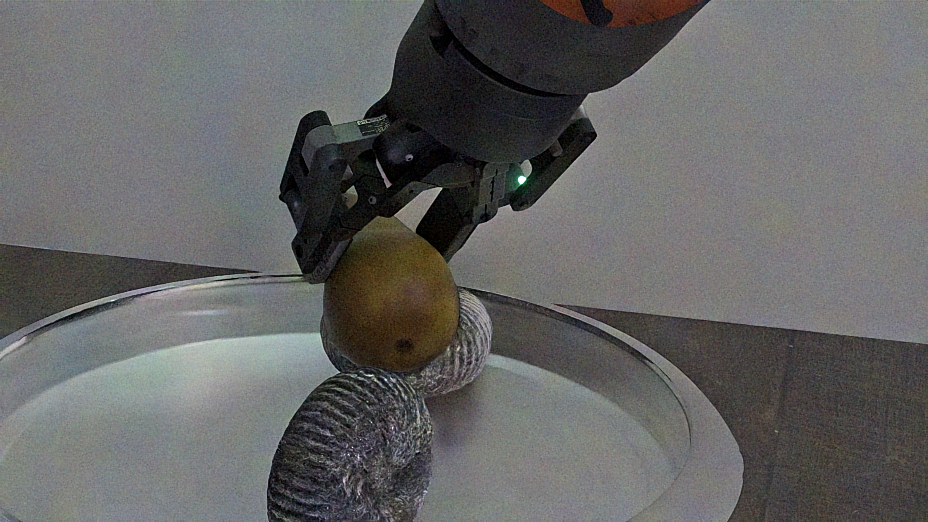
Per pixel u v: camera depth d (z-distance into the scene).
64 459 0.989
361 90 1.190
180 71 1.208
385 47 1.178
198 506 0.950
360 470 0.855
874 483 1.011
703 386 1.110
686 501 0.906
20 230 1.263
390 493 0.888
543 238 1.198
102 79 1.219
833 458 1.035
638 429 1.043
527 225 1.197
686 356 1.146
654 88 1.155
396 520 0.890
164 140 1.224
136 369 1.087
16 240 1.266
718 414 0.999
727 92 1.148
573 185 1.183
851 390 1.112
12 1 1.214
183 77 1.209
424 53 0.841
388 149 0.871
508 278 1.210
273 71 1.196
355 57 1.184
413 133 0.867
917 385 1.121
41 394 1.056
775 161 1.155
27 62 1.225
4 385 1.028
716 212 1.172
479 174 0.906
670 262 1.187
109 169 1.238
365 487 0.870
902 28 1.117
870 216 1.155
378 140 0.871
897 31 1.118
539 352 1.106
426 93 0.846
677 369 1.036
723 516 0.916
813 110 1.141
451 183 0.917
